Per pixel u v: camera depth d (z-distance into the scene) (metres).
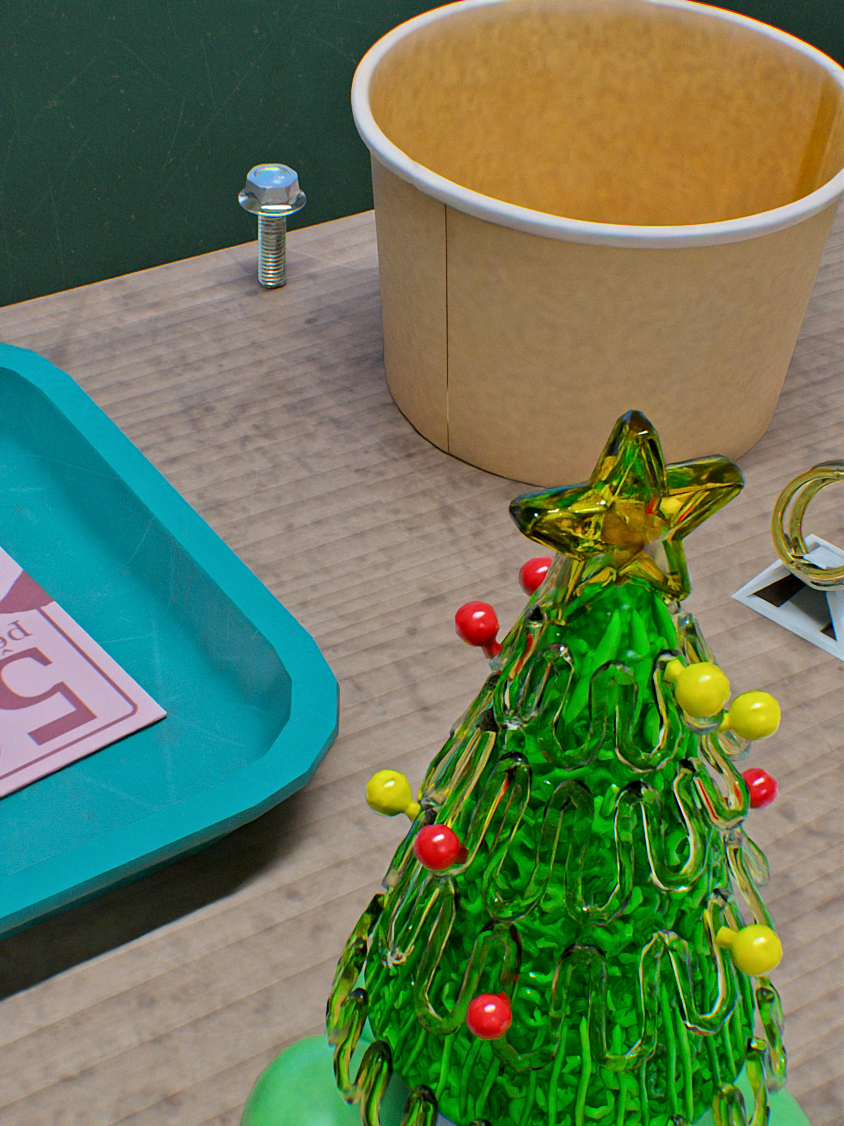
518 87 0.432
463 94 0.427
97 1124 0.283
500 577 0.377
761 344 0.386
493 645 0.215
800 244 0.373
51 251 1.916
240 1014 0.298
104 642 0.355
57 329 0.432
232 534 0.383
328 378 0.423
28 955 0.305
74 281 1.948
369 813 0.330
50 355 0.425
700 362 0.379
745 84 0.422
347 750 0.341
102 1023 0.296
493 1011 0.212
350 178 2.053
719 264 0.363
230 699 0.343
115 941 0.308
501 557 0.381
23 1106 0.285
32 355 0.393
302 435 0.407
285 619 0.338
